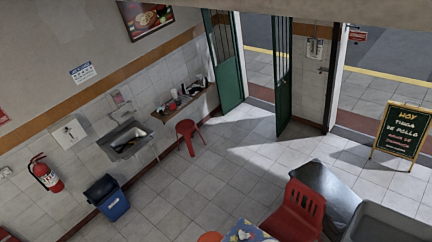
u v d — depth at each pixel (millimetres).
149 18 3071
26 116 2476
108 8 2698
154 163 3946
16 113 2407
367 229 1970
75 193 3130
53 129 2610
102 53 2813
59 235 3158
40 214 2894
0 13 2088
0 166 2448
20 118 2445
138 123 3344
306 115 3934
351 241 1798
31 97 2454
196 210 3261
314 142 3748
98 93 2925
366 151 3471
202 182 3568
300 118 4051
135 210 3415
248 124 4279
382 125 3103
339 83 3438
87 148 3051
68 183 3020
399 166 3215
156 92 3525
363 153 3456
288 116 4101
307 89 3637
